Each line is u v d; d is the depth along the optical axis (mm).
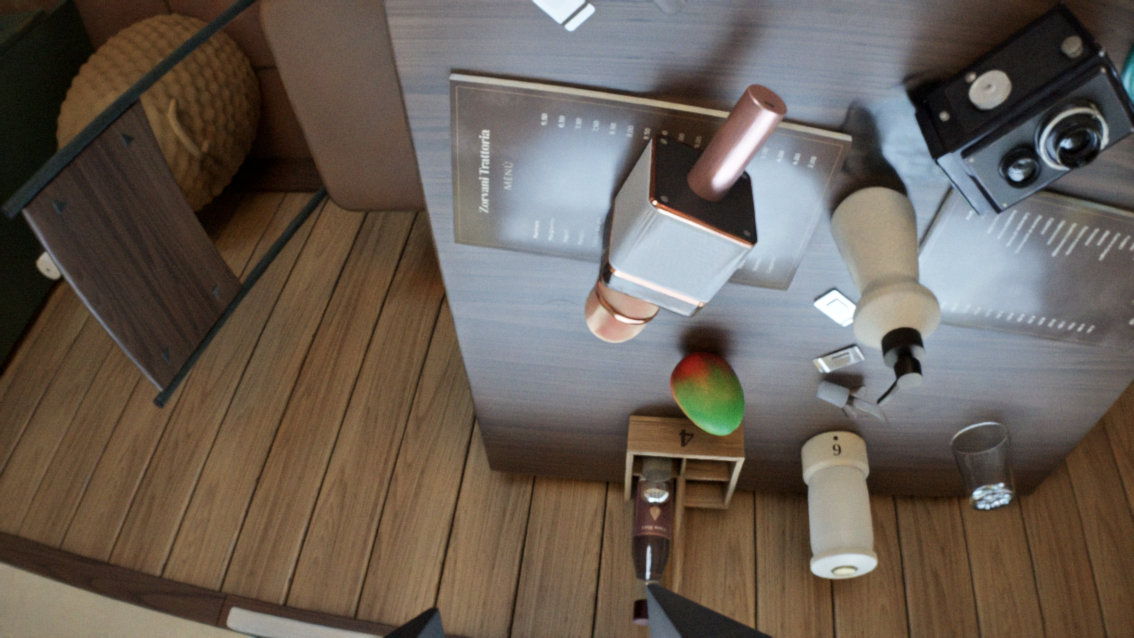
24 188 594
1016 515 971
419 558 971
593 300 613
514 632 900
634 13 478
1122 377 710
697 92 521
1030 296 624
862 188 568
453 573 957
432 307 1279
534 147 566
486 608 923
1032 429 804
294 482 1051
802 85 504
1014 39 437
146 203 768
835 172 550
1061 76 389
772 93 465
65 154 631
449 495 1036
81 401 1153
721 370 712
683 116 529
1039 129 413
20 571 926
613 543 983
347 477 1057
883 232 528
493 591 939
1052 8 418
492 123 552
